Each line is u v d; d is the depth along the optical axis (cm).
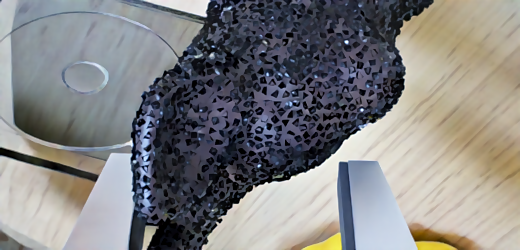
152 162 24.2
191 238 26.5
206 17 28.9
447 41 37.9
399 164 41.9
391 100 27.6
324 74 26.5
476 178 41.4
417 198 42.8
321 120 26.6
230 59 25.7
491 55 37.9
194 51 27.1
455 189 42.0
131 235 25.3
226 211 28.4
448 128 40.3
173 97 24.4
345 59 26.8
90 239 25.0
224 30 27.0
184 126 25.3
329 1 27.5
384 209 26.2
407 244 25.2
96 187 26.6
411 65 38.9
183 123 25.2
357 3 27.8
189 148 25.5
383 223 25.8
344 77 26.8
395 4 28.9
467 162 41.1
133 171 24.5
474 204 42.3
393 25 29.3
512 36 37.2
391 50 27.2
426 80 39.2
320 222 44.8
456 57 38.3
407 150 41.4
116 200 26.2
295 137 26.5
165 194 24.7
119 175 27.0
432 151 41.1
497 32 37.2
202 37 27.3
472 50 37.9
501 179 41.2
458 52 38.1
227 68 25.5
